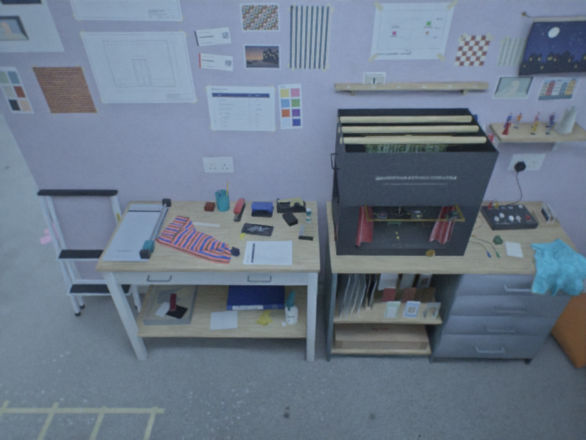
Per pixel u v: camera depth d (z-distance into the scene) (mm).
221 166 2113
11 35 1745
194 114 1949
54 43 1761
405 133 1930
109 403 2172
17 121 1991
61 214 2341
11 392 2228
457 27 1694
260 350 2393
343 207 1734
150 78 1845
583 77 1813
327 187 2193
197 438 2033
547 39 1673
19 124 2000
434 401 2157
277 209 2128
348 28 1702
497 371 2281
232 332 2227
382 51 1755
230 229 2058
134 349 2293
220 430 2059
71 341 2458
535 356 2348
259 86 1859
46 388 2241
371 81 1786
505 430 2047
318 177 2155
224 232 2041
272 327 2248
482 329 2099
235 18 1687
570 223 2314
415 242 1904
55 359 2371
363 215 1842
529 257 1888
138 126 1993
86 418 2116
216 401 2170
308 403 2156
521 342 2159
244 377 2269
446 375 2265
